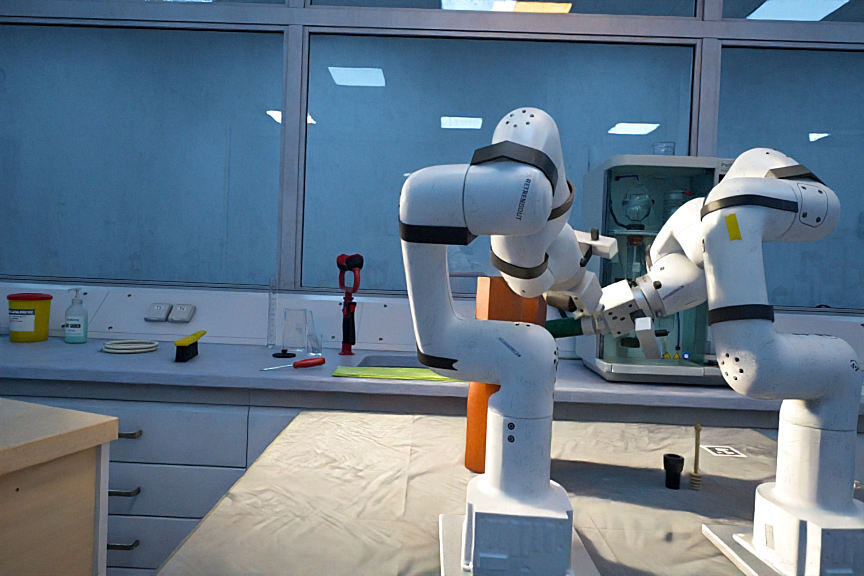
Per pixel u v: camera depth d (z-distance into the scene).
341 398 1.627
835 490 0.678
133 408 1.631
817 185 0.729
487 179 0.607
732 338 0.677
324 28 2.416
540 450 0.682
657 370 1.626
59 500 0.947
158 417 1.629
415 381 1.584
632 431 1.334
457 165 0.639
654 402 1.568
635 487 0.979
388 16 2.401
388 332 2.189
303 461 1.043
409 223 0.648
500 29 2.394
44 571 0.928
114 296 2.303
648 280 0.958
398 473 1.001
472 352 0.696
